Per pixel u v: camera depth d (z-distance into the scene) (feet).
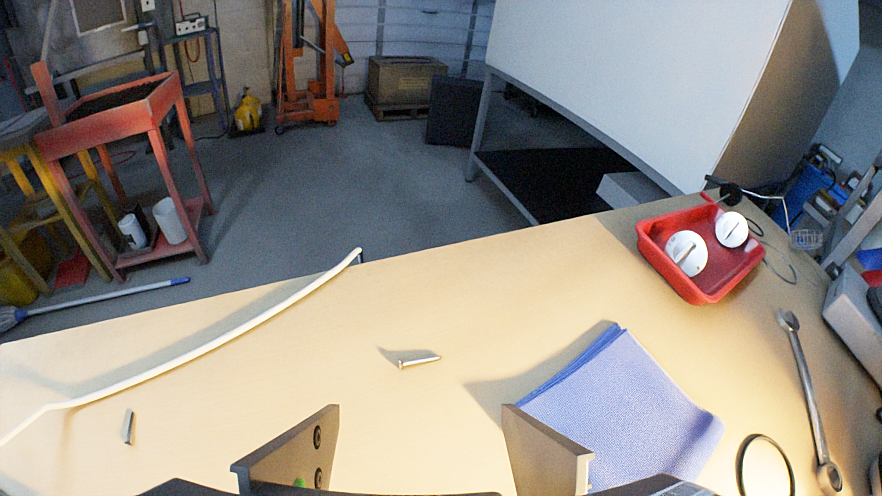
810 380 0.738
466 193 6.610
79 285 3.319
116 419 0.444
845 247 1.334
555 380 0.719
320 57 8.167
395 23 9.100
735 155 2.402
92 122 2.200
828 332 0.978
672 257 1.084
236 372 0.620
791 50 1.650
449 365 0.736
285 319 0.749
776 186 4.885
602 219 1.288
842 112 5.708
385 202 6.011
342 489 0.499
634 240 1.218
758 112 2.071
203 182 4.614
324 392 0.637
